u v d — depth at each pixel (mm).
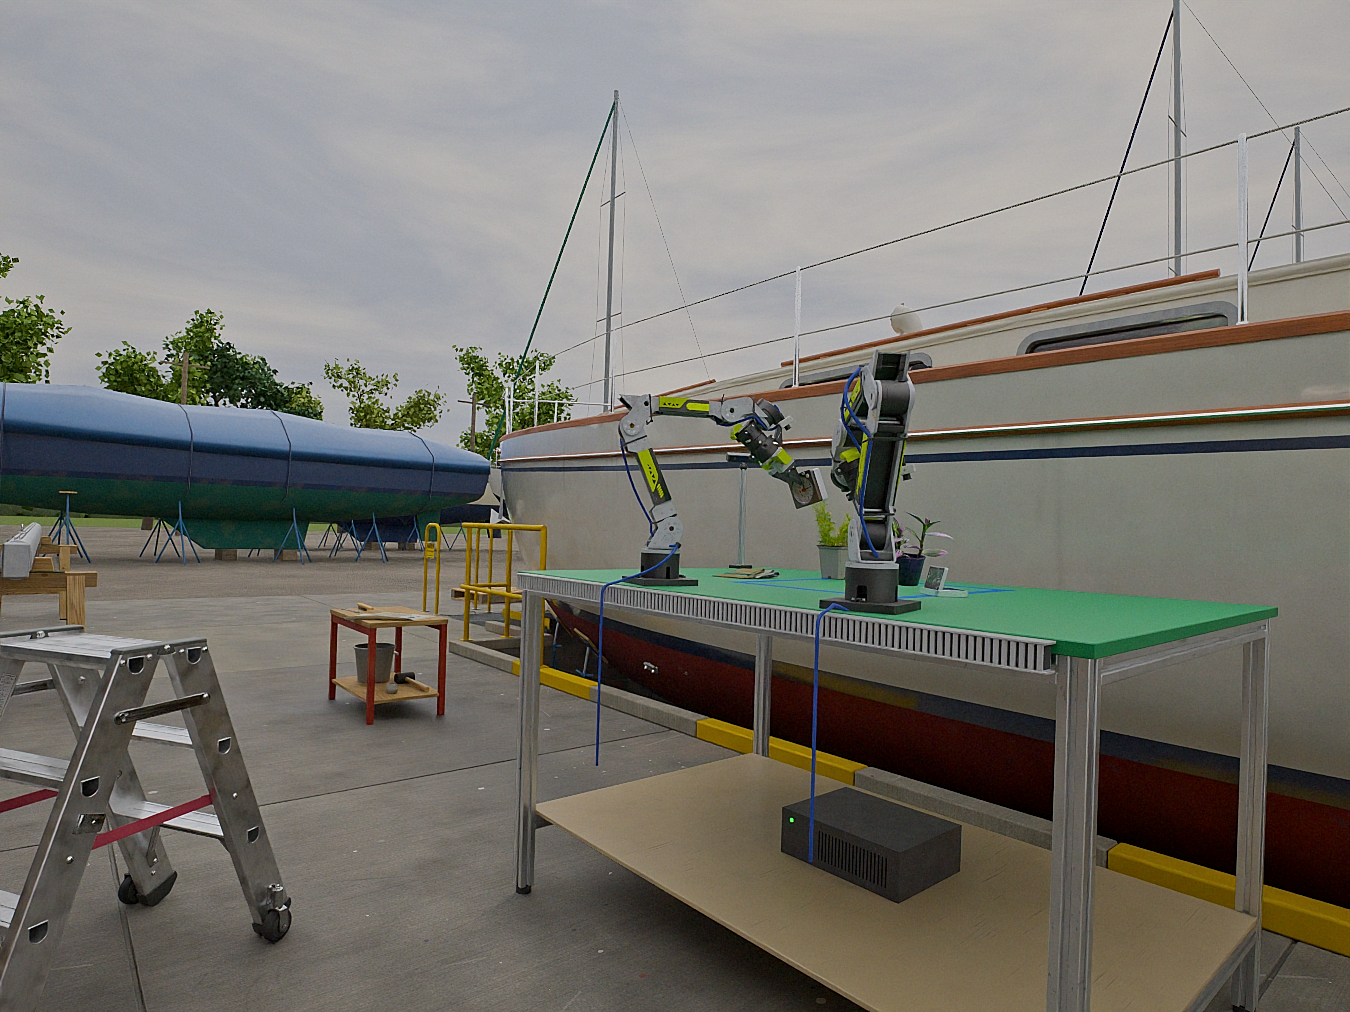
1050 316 3132
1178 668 2193
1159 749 2314
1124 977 1397
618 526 4526
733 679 4023
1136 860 2274
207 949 1801
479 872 2271
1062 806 1033
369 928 1931
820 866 1836
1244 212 2113
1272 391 1977
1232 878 2142
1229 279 2645
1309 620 1931
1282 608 1973
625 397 1813
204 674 1689
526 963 1802
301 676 4979
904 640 1187
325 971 1736
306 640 6438
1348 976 1801
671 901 2131
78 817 1417
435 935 1911
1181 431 2141
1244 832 1657
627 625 4802
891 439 1296
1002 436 2557
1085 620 1285
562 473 5250
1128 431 2250
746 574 2151
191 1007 1581
